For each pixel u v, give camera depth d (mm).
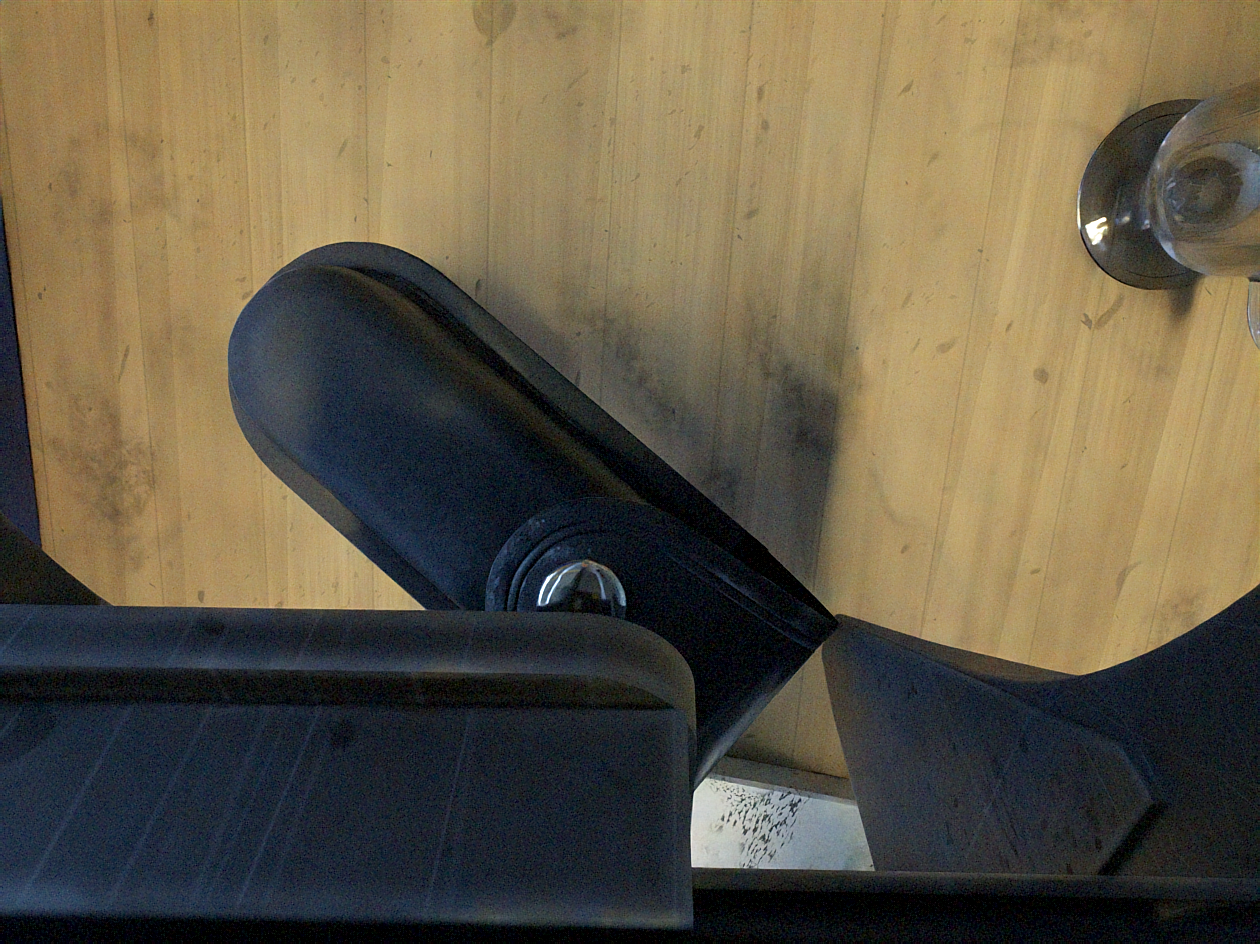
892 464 282
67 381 289
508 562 130
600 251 270
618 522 130
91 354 286
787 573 152
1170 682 57
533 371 156
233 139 267
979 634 295
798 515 288
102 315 283
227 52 261
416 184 268
